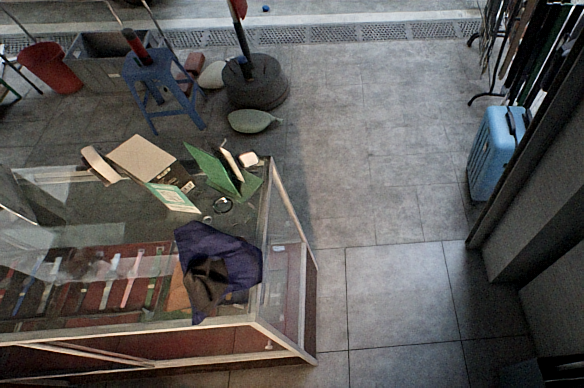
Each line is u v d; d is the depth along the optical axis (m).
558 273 1.430
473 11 3.230
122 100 2.546
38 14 3.109
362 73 2.744
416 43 2.959
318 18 3.135
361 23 3.104
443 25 3.119
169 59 2.115
